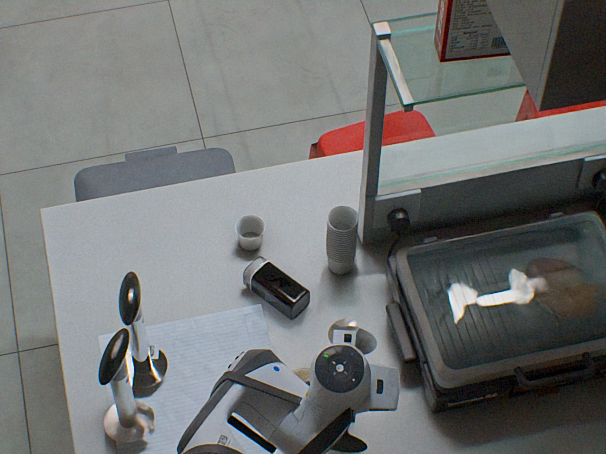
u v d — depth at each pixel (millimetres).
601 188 2295
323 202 2373
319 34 3857
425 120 3021
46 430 3032
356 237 2202
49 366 3141
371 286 2258
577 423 2091
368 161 2124
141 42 3834
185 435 1590
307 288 2255
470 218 2330
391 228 2235
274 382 1726
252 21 3891
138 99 3691
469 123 3639
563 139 2471
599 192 2318
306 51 3813
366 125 2074
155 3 3939
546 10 1228
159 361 2141
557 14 1201
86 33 3857
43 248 3362
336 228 2212
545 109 1306
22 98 3692
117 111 3662
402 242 2317
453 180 2227
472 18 1786
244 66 3773
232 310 2225
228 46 3824
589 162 2262
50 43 3831
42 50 3813
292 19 3897
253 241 2276
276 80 3739
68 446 3006
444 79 3745
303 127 3627
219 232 2329
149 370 2126
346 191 2389
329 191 2389
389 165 2429
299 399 1716
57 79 3739
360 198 2241
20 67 3769
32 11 3917
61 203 3455
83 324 2206
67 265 2282
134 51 3810
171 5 3933
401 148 2455
